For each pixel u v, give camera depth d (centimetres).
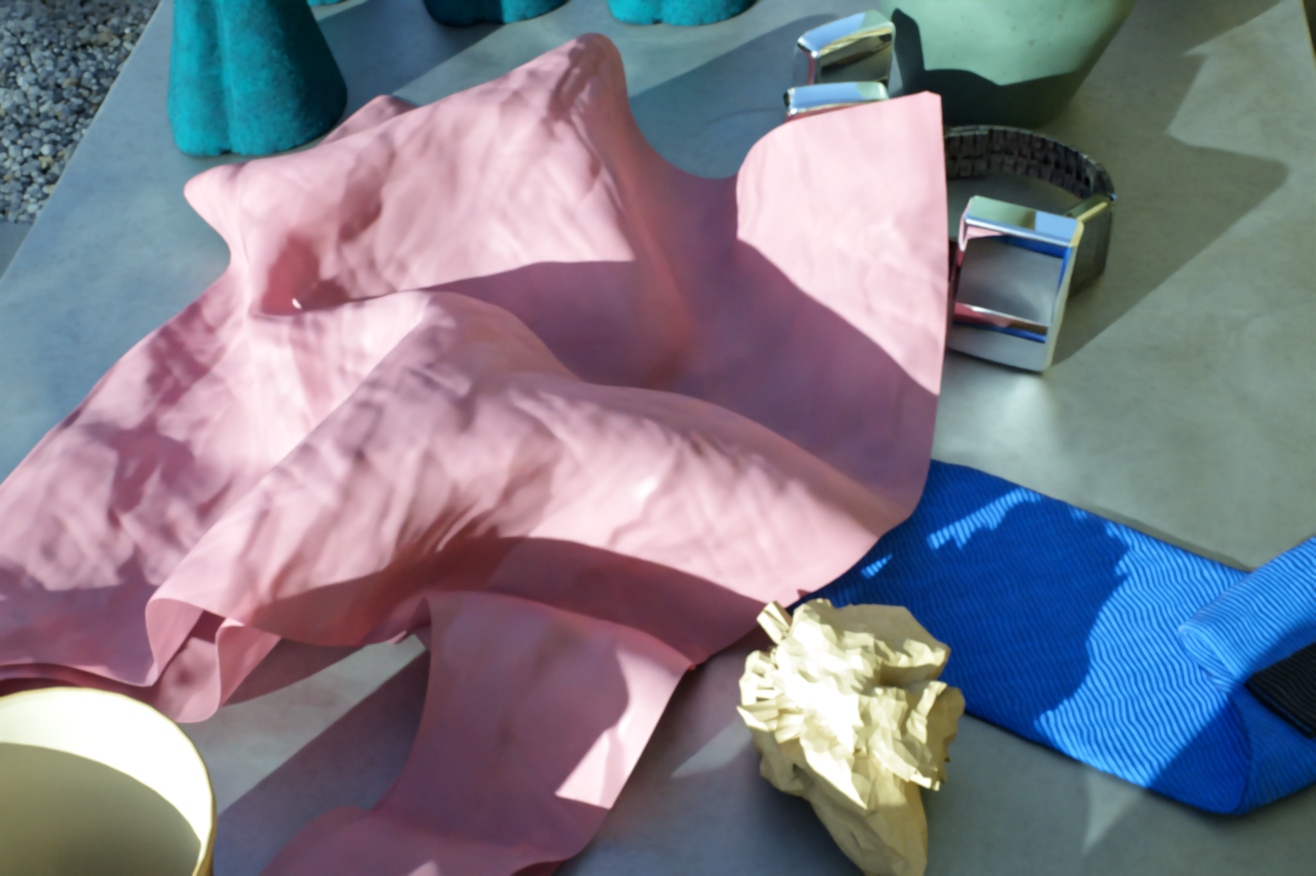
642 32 72.8
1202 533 54.6
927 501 54.9
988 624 51.7
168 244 63.2
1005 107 66.9
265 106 65.8
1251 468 56.5
